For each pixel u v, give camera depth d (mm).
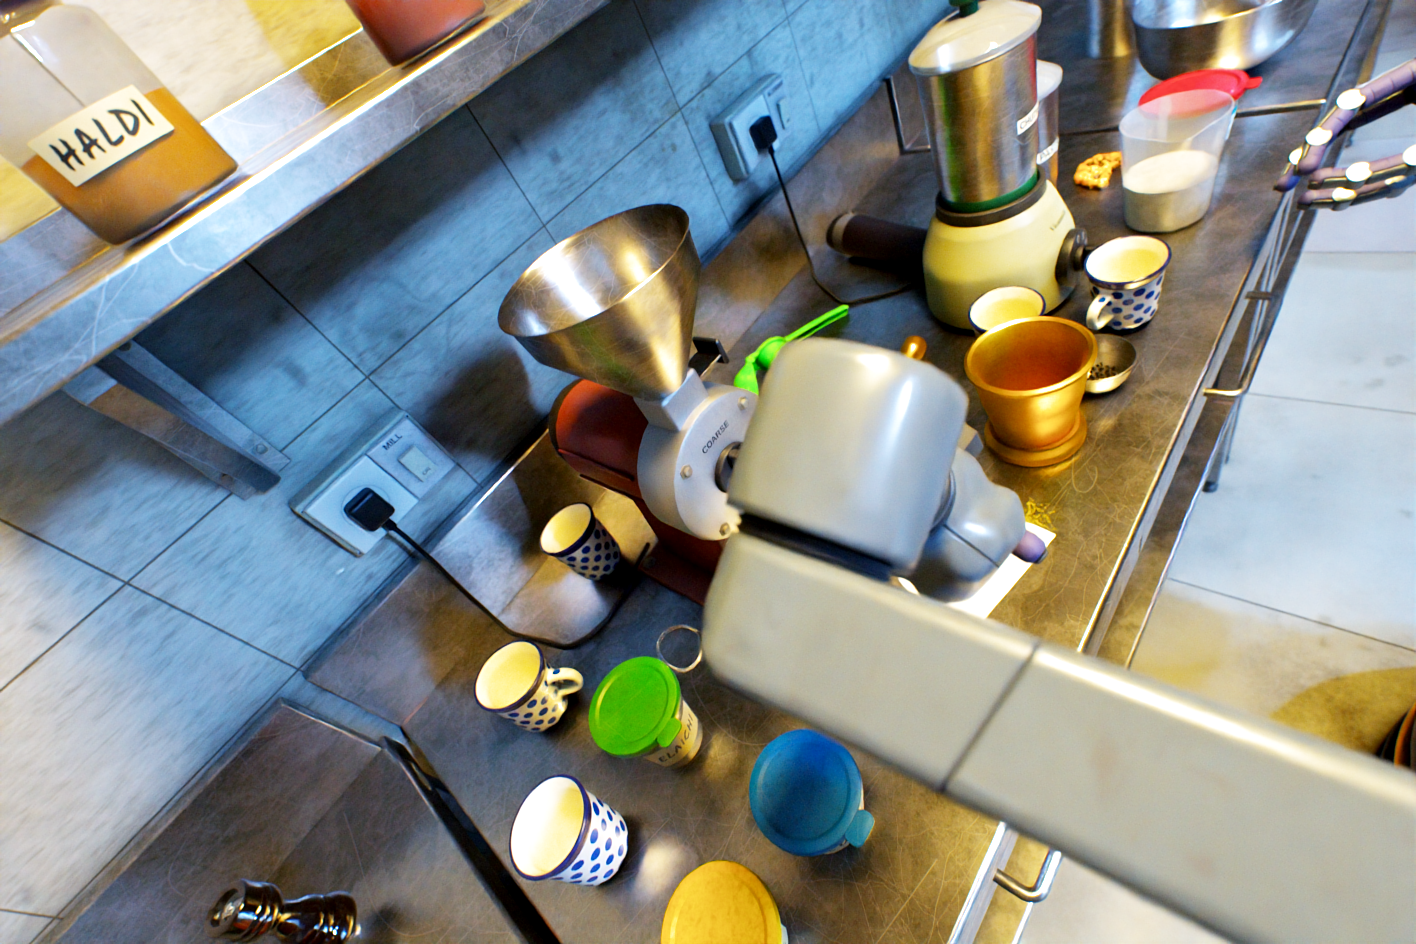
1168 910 152
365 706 772
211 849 686
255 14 569
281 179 383
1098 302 715
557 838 584
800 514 212
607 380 466
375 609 752
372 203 671
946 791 180
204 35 549
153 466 595
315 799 755
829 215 1193
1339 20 998
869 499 208
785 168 1117
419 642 803
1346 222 1785
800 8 1049
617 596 810
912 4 1267
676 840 578
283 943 584
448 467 756
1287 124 885
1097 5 1176
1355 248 1714
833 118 1178
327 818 762
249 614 683
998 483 689
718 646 223
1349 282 1652
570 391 683
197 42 547
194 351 596
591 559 794
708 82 950
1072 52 1305
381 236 685
